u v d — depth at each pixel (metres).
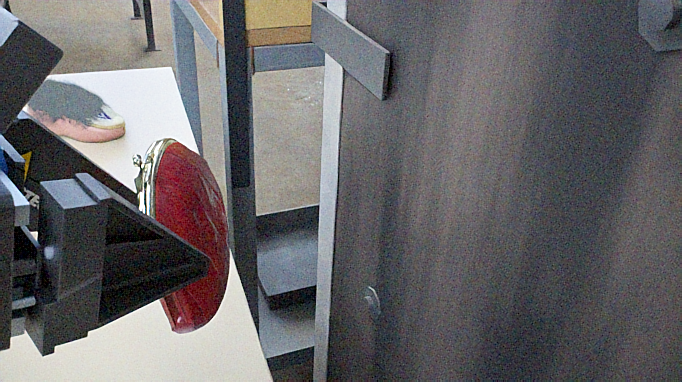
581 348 0.324
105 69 3.006
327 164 0.639
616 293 0.294
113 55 3.185
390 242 0.530
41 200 0.246
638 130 0.267
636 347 0.288
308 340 1.223
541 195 0.334
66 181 0.251
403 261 0.511
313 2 0.587
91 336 0.465
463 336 0.438
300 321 1.268
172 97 0.868
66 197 0.239
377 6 0.480
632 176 0.274
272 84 2.944
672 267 0.262
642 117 0.264
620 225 0.285
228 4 0.801
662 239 0.264
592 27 0.282
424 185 0.456
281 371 1.406
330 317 0.724
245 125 0.900
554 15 0.303
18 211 0.230
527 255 0.354
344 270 0.652
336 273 0.678
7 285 0.236
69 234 0.237
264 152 2.334
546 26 0.309
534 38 0.319
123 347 0.457
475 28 0.365
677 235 0.257
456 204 0.418
